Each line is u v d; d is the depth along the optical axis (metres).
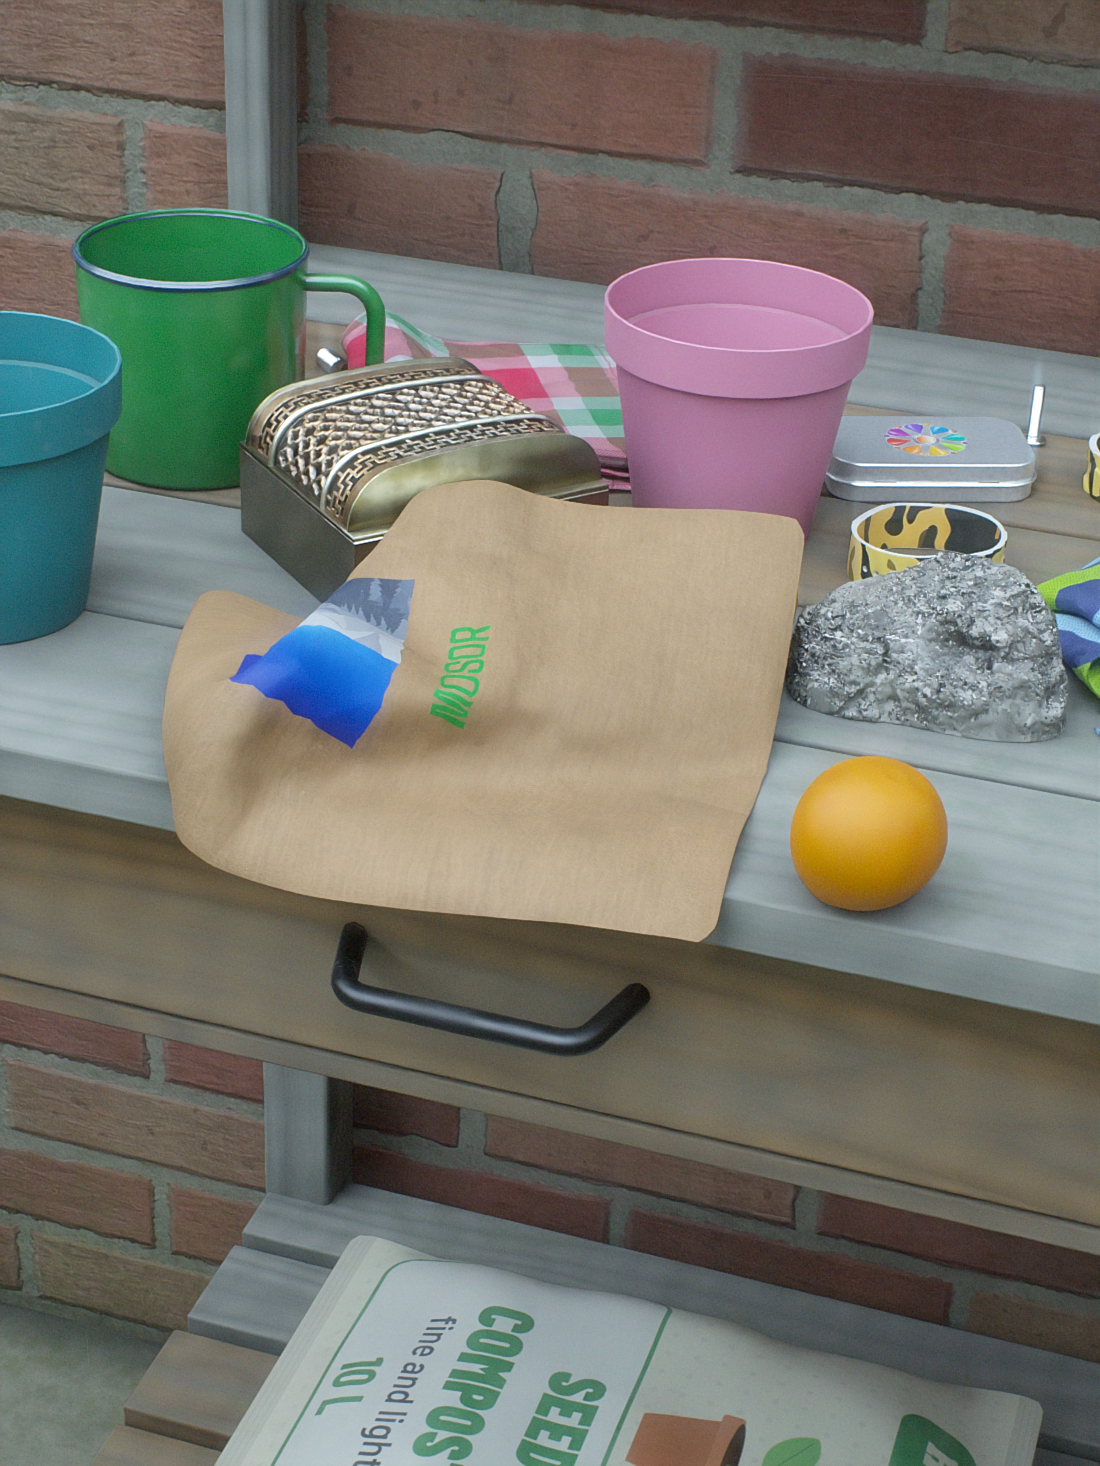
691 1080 0.950
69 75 1.436
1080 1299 1.605
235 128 1.356
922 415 1.233
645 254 1.379
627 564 0.971
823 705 0.970
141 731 0.941
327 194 1.421
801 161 1.329
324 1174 1.658
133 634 1.007
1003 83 1.280
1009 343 1.339
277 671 0.878
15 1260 1.886
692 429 1.044
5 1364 1.853
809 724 0.965
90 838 0.986
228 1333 1.572
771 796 0.918
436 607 0.946
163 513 1.105
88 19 1.417
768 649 0.956
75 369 1.023
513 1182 1.704
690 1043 0.942
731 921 0.866
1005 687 0.950
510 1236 1.650
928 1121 0.925
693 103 1.333
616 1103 0.966
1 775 0.935
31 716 0.948
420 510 0.982
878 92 1.301
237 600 0.988
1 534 0.964
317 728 0.891
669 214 1.365
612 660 0.937
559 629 0.942
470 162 1.386
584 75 1.344
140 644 1.000
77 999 1.029
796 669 0.979
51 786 0.930
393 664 0.905
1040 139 1.286
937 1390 1.456
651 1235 1.688
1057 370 1.291
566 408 1.201
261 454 1.061
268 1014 0.998
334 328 1.304
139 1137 1.791
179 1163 1.791
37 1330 1.885
